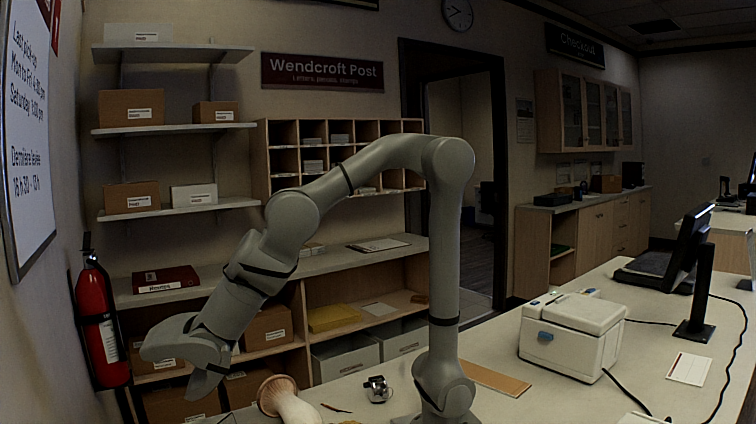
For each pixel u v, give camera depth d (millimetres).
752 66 3619
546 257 3148
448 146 545
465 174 556
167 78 1846
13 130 465
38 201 620
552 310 791
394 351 2305
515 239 3402
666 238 4881
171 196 1686
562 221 3465
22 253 470
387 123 2419
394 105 2618
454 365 592
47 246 664
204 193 1717
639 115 5019
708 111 4222
